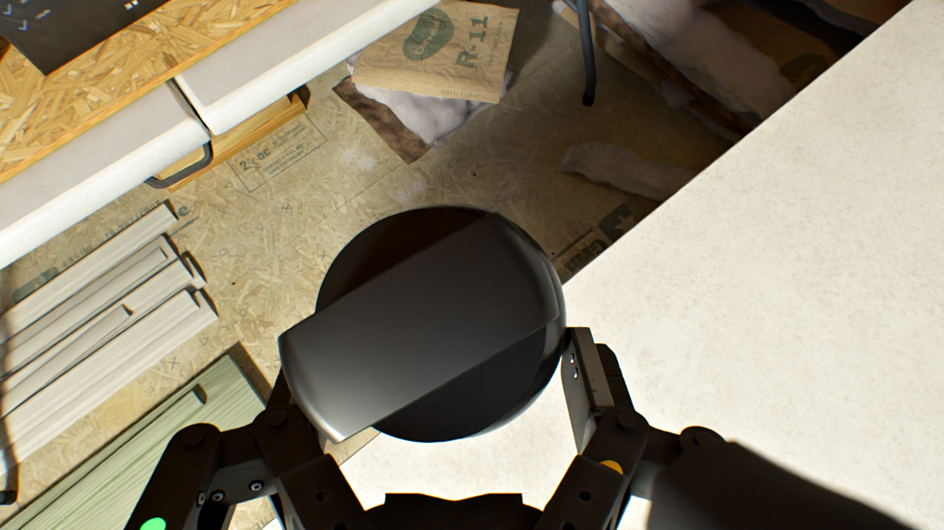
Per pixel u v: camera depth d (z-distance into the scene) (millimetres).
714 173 545
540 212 1456
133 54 726
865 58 584
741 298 501
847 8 1377
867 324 489
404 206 1477
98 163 684
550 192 1474
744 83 1335
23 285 1443
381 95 1524
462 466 462
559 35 1649
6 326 1392
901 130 553
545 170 1497
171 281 1402
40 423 1304
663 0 1311
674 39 1327
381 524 128
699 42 1332
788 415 466
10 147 684
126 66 719
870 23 1411
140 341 1354
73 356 1333
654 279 510
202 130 716
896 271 504
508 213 1458
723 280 508
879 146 548
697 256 516
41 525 1188
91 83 712
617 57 1500
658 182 1399
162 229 1475
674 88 1426
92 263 1441
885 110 562
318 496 128
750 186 539
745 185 539
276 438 146
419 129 1415
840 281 503
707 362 483
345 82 1601
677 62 1357
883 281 501
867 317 491
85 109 699
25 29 665
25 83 717
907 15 601
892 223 520
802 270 508
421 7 788
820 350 483
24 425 1296
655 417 469
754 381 476
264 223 1476
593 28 1506
